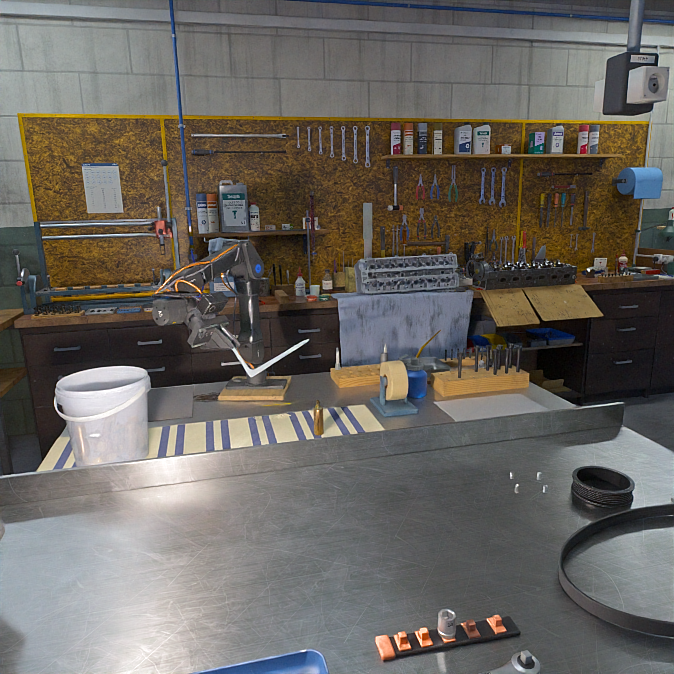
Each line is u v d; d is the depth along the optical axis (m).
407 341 3.360
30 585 0.826
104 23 3.170
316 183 3.636
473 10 3.596
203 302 1.351
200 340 1.373
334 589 0.801
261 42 3.385
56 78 3.177
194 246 3.547
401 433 1.221
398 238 3.855
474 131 3.726
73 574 0.849
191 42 3.296
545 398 1.593
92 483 1.084
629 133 4.086
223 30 3.322
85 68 3.199
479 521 0.964
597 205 4.161
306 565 0.857
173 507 1.035
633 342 3.810
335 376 1.778
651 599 0.765
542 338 3.767
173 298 1.404
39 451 3.327
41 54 3.133
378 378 1.757
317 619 0.743
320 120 3.551
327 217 3.705
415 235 3.879
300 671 0.654
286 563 0.863
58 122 3.211
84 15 3.104
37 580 0.837
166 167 3.399
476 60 3.718
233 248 1.511
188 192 3.426
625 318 3.764
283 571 0.844
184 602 0.782
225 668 0.639
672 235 3.845
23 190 3.268
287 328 3.211
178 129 3.368
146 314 2.974
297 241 3.694
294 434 1.379
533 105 3.885
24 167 3.242
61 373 2.974
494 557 0.864
